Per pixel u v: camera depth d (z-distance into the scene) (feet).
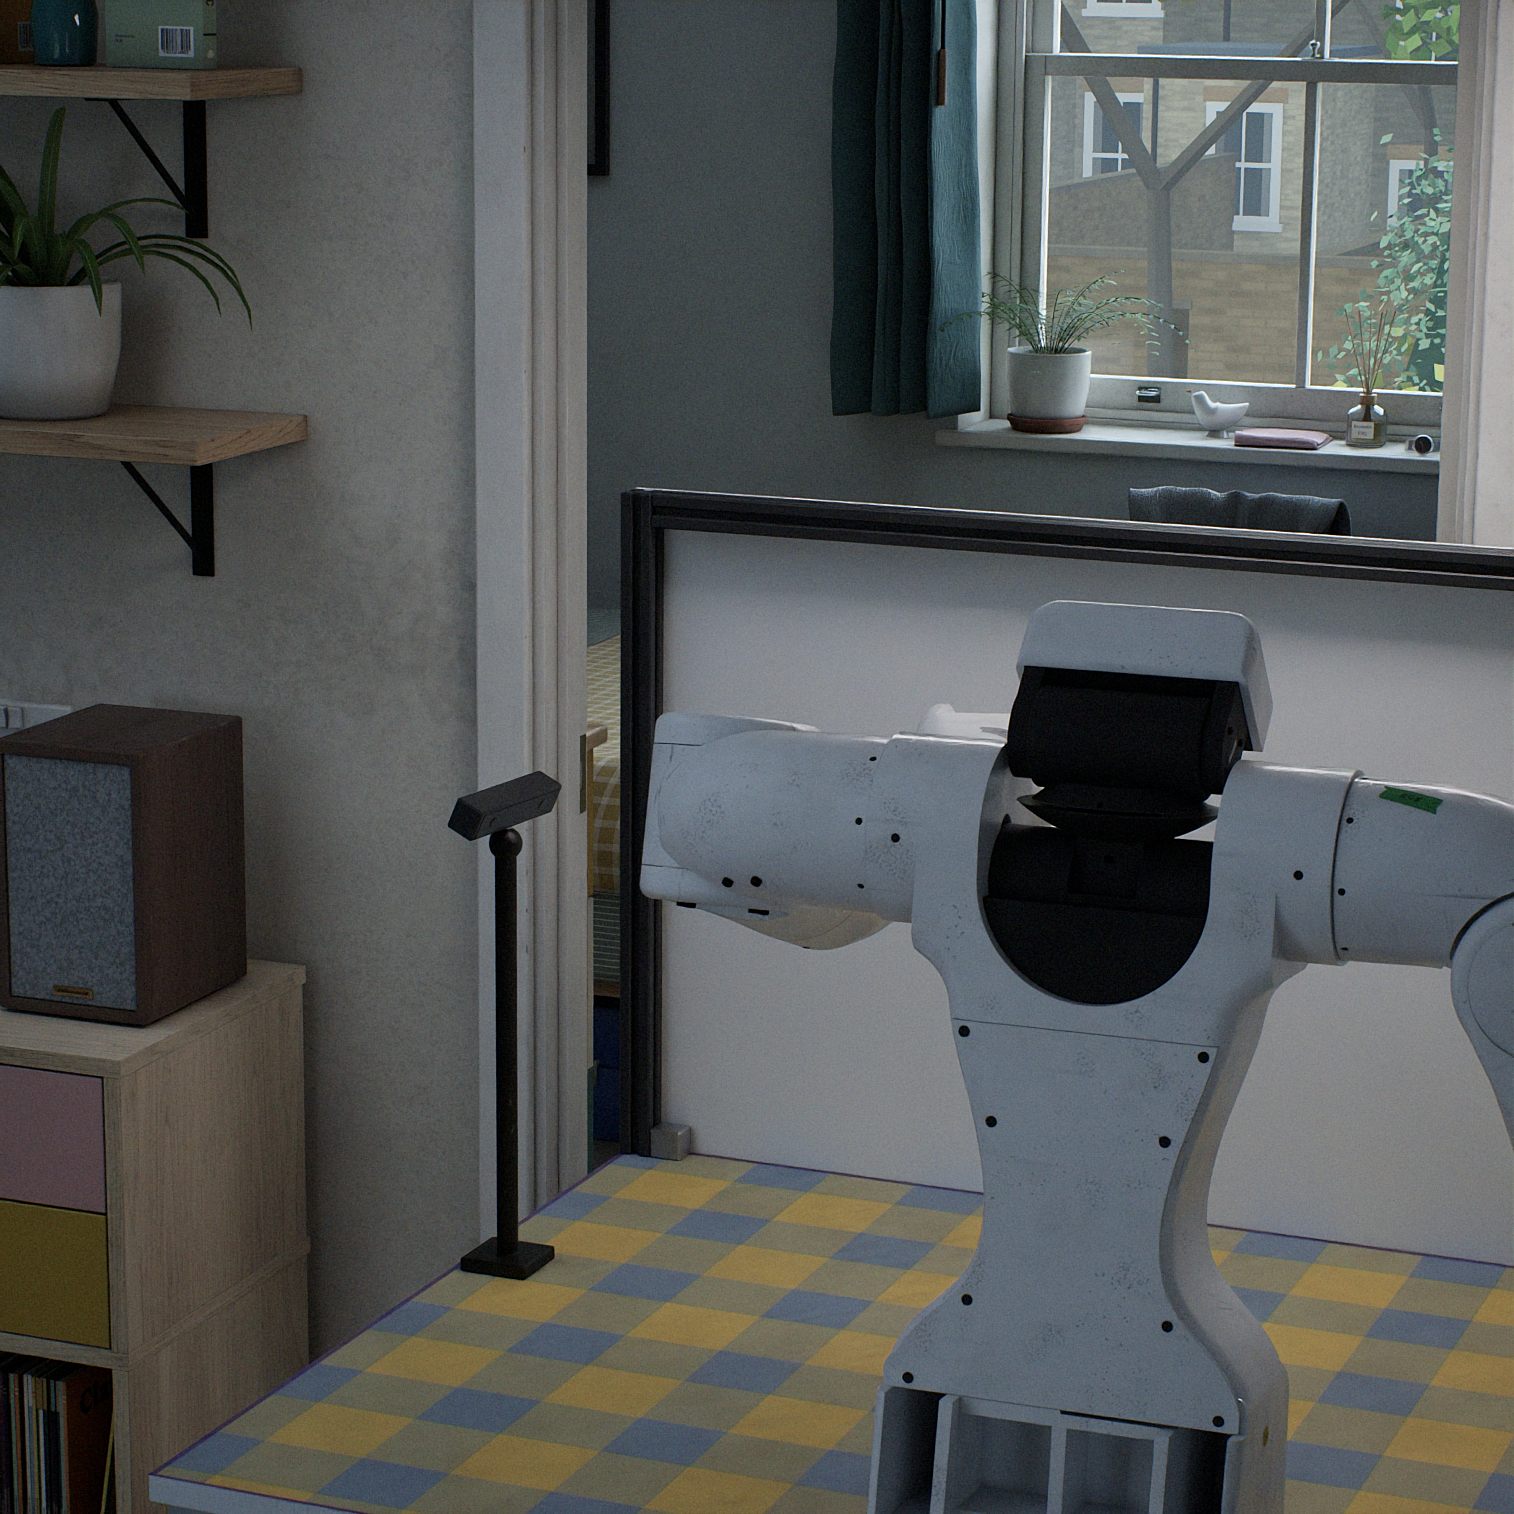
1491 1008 6.245
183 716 12.345
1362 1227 10.723
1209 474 22.905
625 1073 11.421
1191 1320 6.463
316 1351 13.096
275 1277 12.717
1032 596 10.742
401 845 12.592
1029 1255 6.528
